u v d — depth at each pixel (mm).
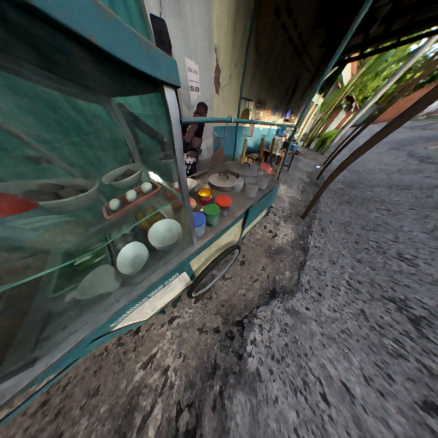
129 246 487
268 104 2556
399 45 3303
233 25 1394
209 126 1878
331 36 2860
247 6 1437
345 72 4071
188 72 1241
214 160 2563
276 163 3633
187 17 1125
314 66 3228
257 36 1602
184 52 1171
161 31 685
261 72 1952
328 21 2324
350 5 2208
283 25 1917
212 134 2052
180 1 1078
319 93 4617
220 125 2018
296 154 5447
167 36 690
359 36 3046
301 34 2257
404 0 2435
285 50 2136
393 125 969
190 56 1210
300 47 2400
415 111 925
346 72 4152
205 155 2298
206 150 2229
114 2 940
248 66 1723
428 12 2764
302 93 3515
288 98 3058
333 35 2885
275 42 1904
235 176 1019
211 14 1232
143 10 999
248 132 2705
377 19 2537
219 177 933
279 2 1701
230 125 2178
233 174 1021
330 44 2801
